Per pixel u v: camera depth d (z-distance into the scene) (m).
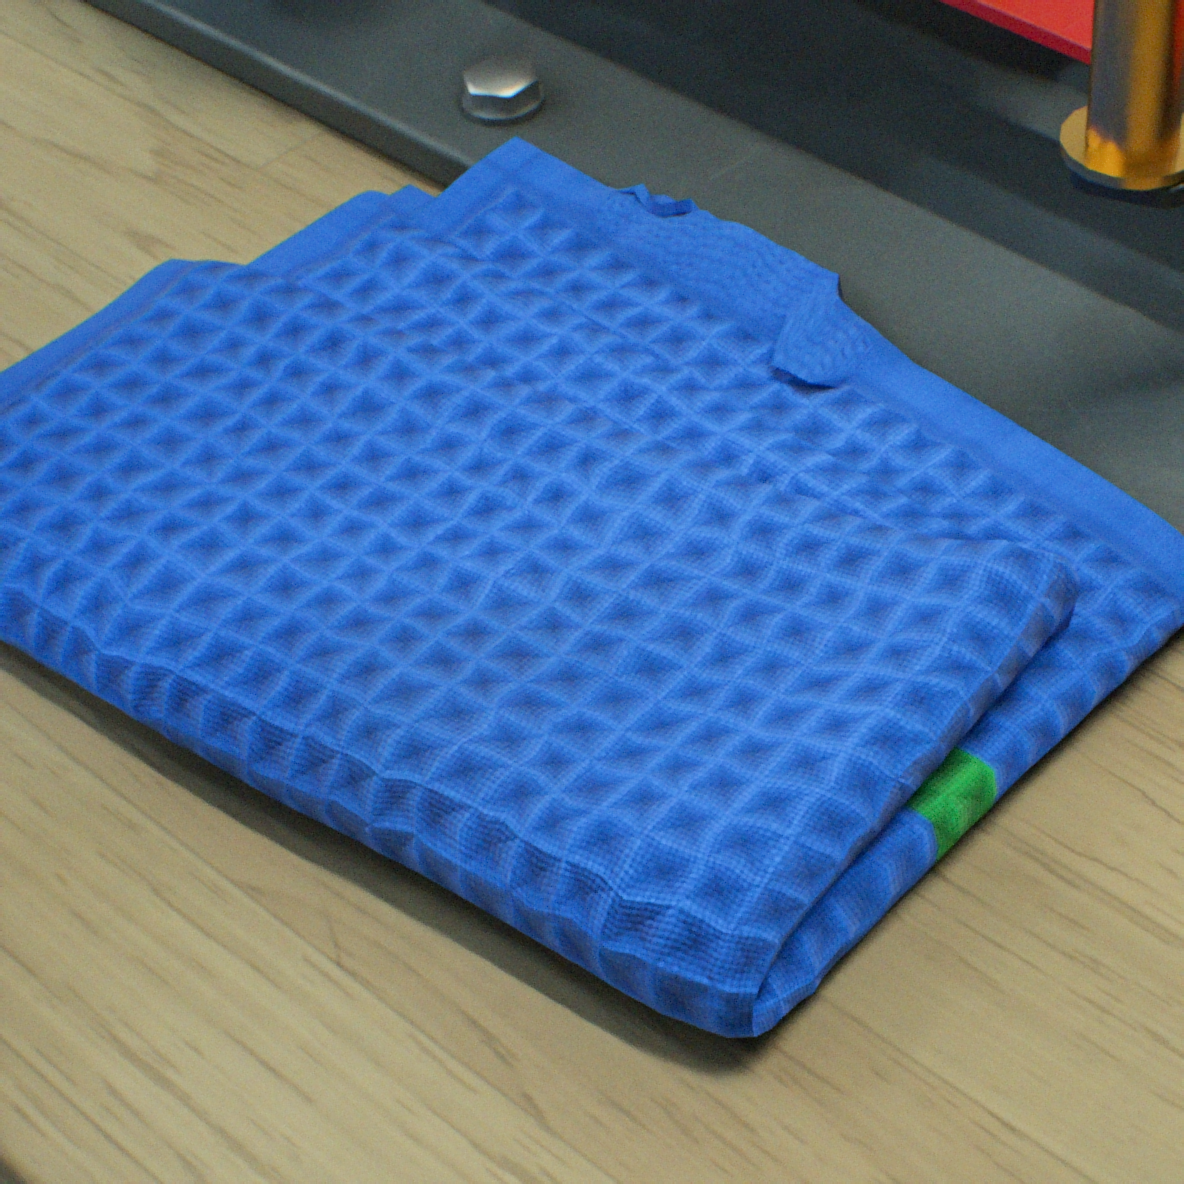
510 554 0.372
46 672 0.382
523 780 0.336
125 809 0.363
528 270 0.431
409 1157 0.323
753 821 0.330
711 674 0.354
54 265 0.453
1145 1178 0.320
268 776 0.351
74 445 0.390
